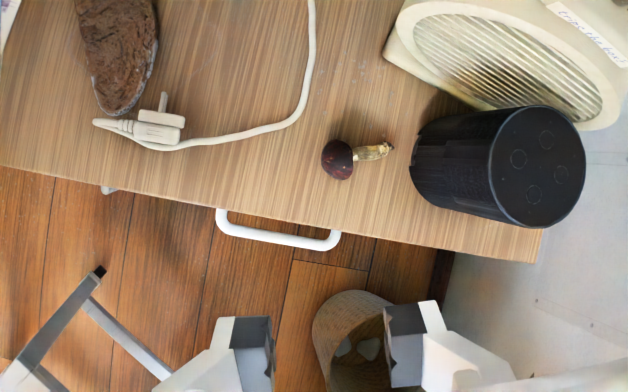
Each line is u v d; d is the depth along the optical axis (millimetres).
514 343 972
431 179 436
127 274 1209
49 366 1182
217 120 445
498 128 340
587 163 858
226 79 443
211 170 447
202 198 448
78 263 1182
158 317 1233
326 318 1207
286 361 1309
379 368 1286
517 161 343
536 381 95
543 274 929
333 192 471
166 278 1230
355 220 477
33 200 1146
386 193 481
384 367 1279
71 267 1179
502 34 324
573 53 287
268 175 458
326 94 462
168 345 1243
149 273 1220
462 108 490
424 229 492
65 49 411
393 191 483
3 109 403
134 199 1199
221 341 132
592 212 822
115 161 429
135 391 1234
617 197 765
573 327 814
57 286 1174
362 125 471
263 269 1277
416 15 352
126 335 1021
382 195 481
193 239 1236
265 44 447
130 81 417
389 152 479
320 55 458
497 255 512
